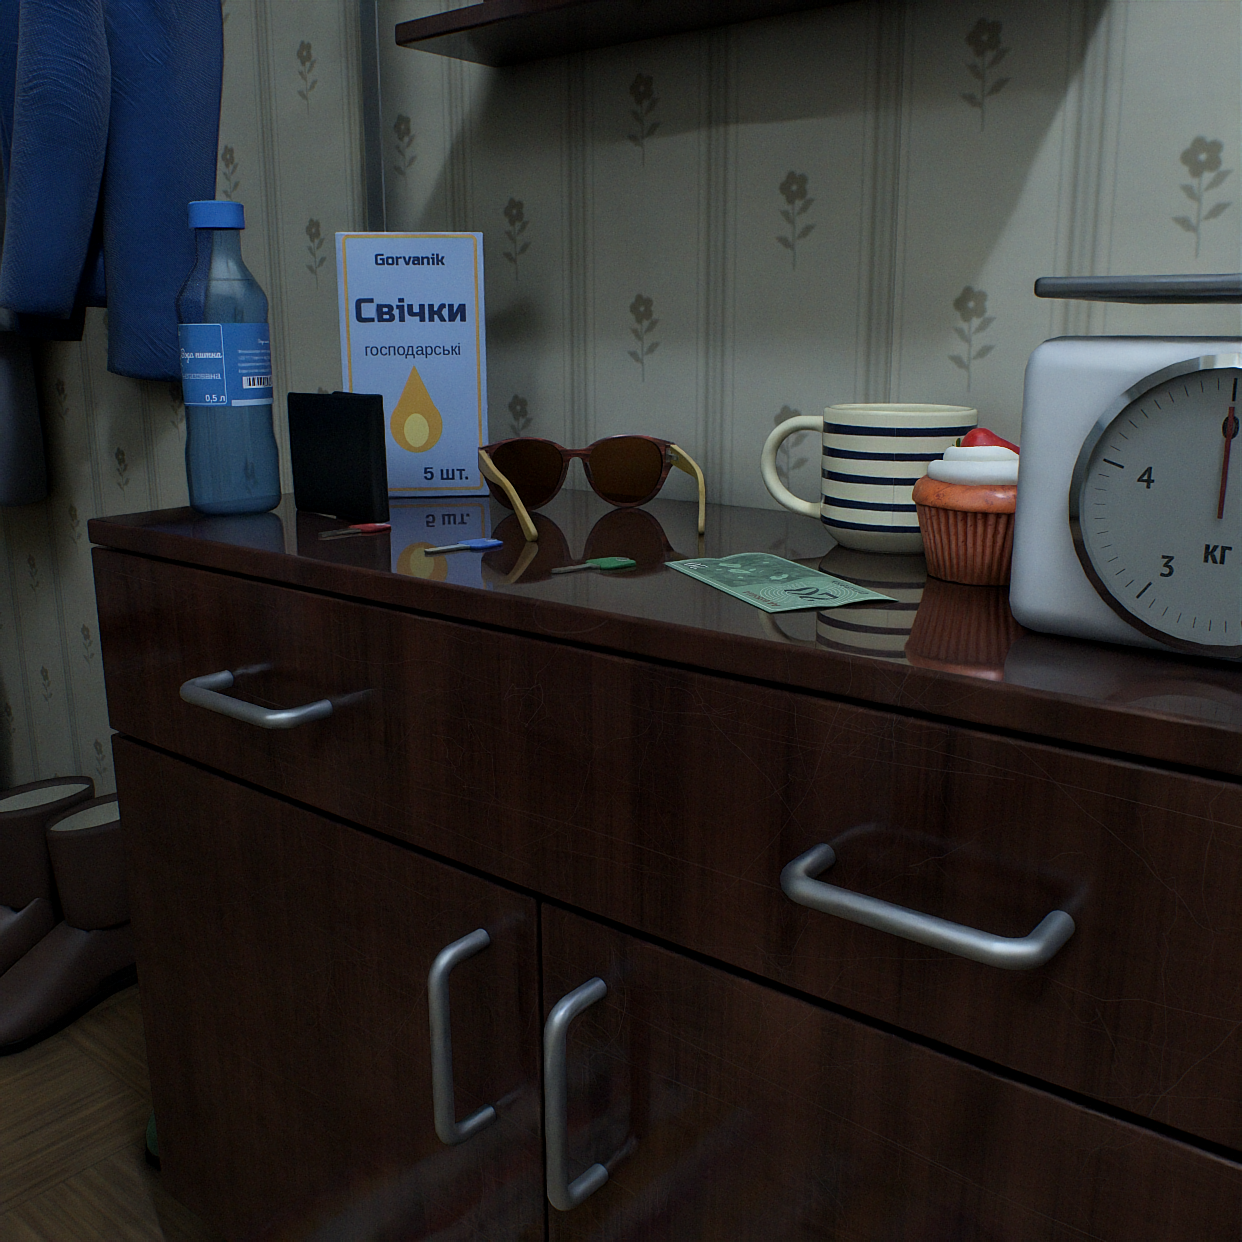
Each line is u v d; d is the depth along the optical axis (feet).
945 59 2.445
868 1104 1.689
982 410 2.535
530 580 2.065
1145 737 1.356
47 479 5.159
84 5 3.819
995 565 1.991
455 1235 2.378
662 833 1.838
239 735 2.531
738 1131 1.852
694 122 2.842
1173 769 1.350
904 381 2.633
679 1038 1.895
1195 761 1.326
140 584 2.675
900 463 2.219
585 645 1.896
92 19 3.852
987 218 2.453
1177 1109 1.408
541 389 3.296
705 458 2.999
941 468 2.011
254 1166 2.845
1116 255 2.310
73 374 4.861
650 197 2.959
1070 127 2.318
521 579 2.074
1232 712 1.338
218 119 3.965
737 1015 1.811
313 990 2.534
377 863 2.308
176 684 2.655
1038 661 1.550
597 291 3.114
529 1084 2.146
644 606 1.868
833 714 1.610
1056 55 2.309
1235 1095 1.362
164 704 2.704
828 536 2.494
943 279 2.535
